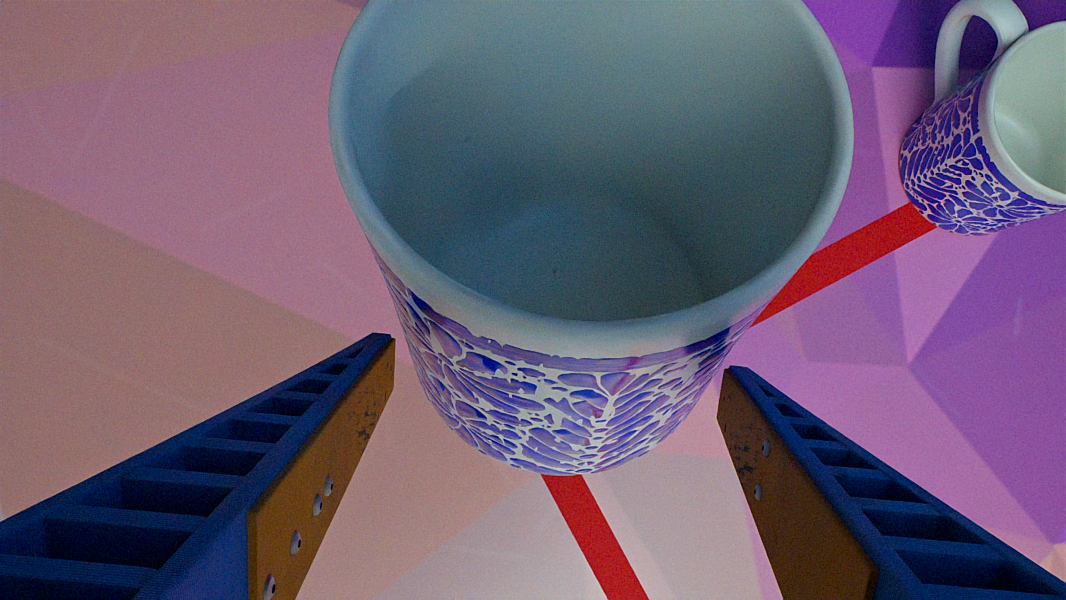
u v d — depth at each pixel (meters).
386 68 0.148
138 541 0.084
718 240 0.193
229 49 0.471
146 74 0.469
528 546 0.448
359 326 0.458
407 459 0.451
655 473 0.452
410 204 0.180
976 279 0.463
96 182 0.463
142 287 0.458
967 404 0.457
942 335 0.460
